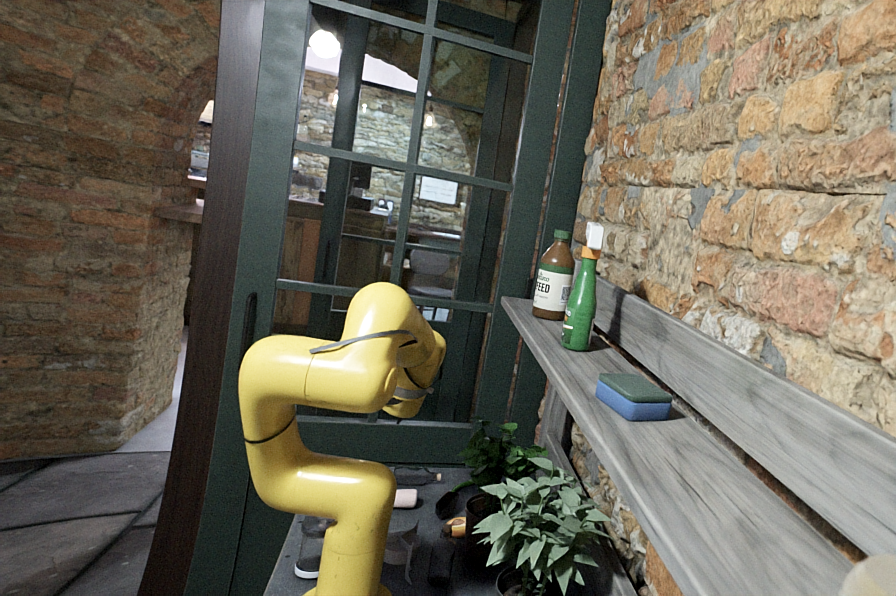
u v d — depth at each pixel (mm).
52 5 2721
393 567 1092
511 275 1898
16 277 2819
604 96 1740
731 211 956
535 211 1890
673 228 1194
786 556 494
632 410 738
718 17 1121
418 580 1069
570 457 1607
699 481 605
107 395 2973
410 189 1769
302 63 1628
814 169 764
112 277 2904
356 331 737
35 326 2858
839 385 671
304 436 1778
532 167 1865
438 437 1906
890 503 504
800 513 718
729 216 958
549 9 1809
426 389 1010
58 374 2909
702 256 1009
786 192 828
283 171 1652
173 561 1975
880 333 617
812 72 820
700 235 1039
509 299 1449
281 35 1602
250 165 1625
